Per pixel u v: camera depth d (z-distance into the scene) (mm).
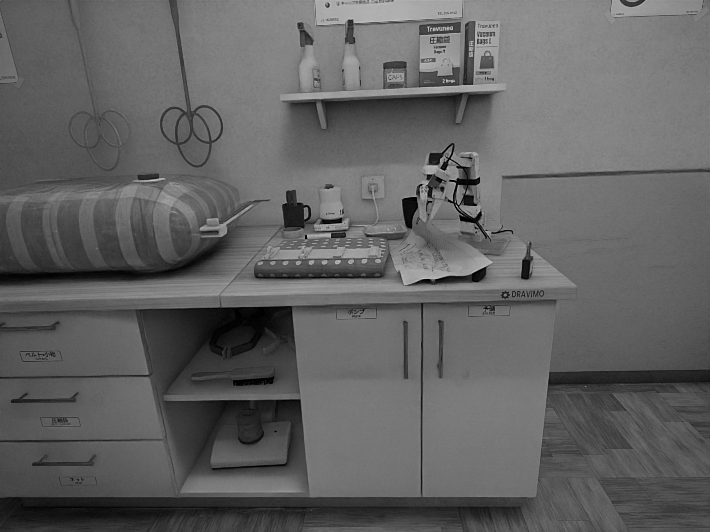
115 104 1613
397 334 1071
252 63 1552
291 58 1542
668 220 1661
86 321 1094
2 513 1363
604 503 1305
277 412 1584
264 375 1216
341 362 1101
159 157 1667
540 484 1383
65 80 1594
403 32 1503
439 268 1112
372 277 1076
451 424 1145
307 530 1260
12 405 1181
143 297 1014
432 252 1166
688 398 1764
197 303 1012
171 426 1243
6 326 1107
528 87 1540
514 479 1191
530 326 1050
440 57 1425
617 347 1832
